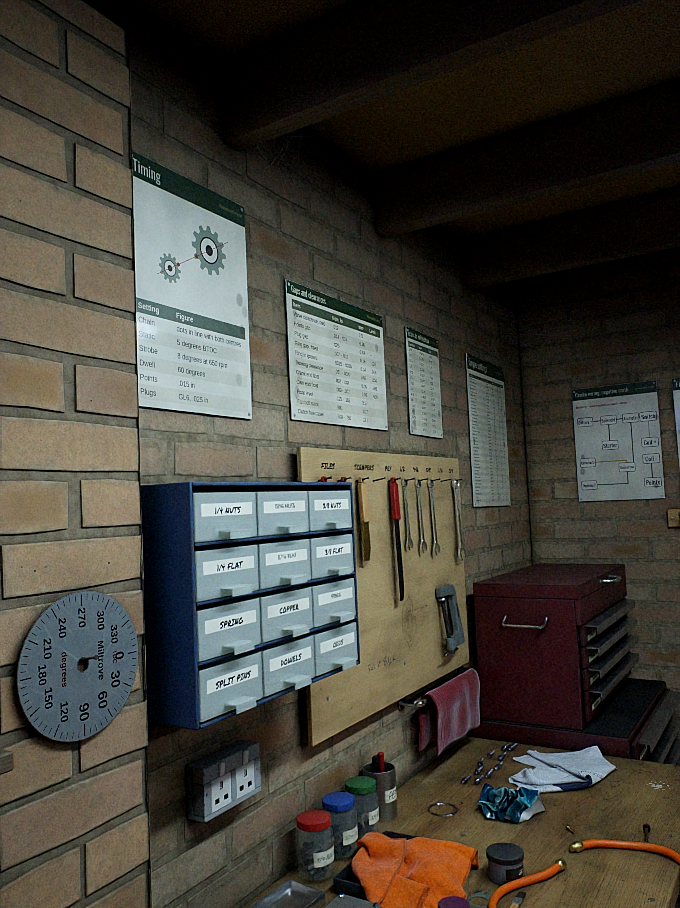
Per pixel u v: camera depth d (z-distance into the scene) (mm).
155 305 1212
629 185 2063
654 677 2577
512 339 2811
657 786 1731
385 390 1882
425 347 2110
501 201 1738
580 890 1292
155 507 1051
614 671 2242
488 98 1581
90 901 908
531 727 2064
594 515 2703
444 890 1267
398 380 1962
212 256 1343
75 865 889
